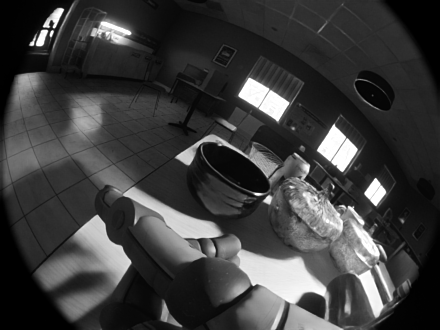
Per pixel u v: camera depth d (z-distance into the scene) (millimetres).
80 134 1093
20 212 273
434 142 1050
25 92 695
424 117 1087
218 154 276
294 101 4185
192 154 351
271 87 4224
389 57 1066
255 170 273
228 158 285
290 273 186
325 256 262
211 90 2172
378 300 151
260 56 3992
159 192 204
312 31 2090
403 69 954
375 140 3840
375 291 187
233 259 83
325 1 1089
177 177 254
